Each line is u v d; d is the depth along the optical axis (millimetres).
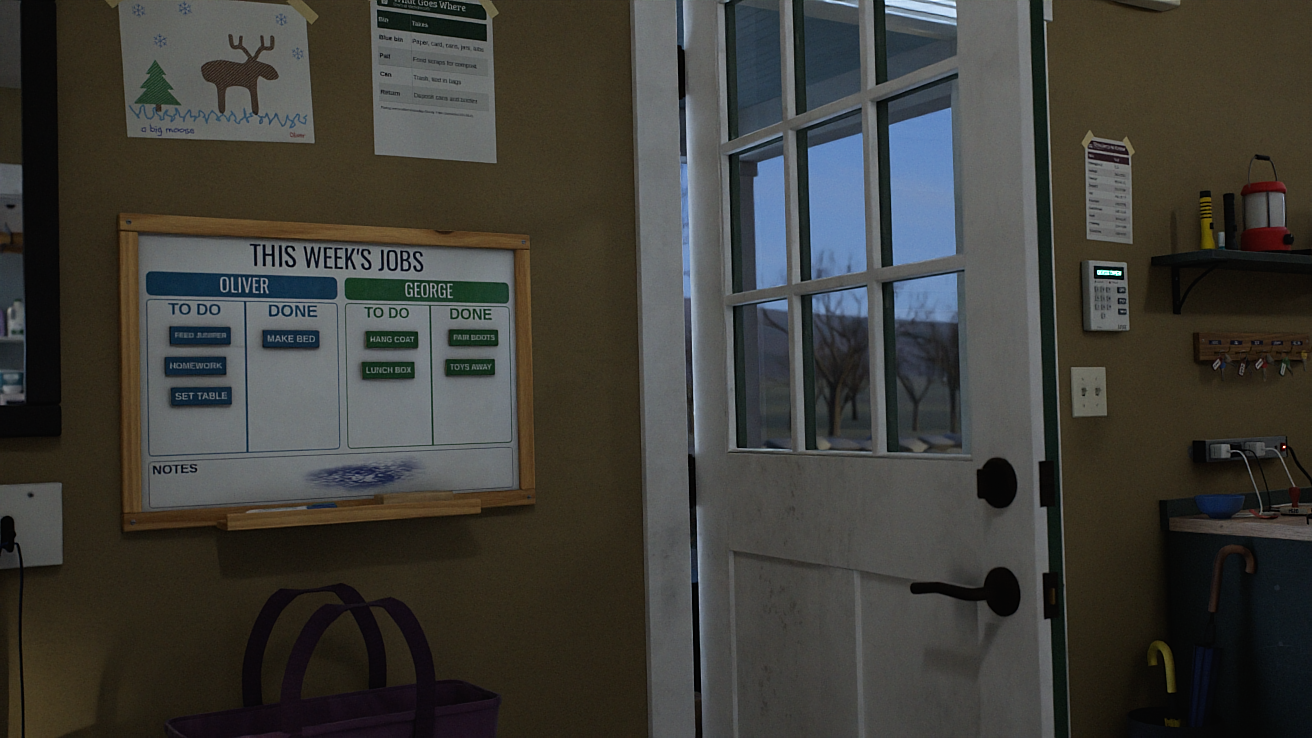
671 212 2440
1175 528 3134
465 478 2211
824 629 2084
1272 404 3427
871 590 1990
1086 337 3057
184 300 1981
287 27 2089
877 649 1978
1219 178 3345
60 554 1868
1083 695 3005
